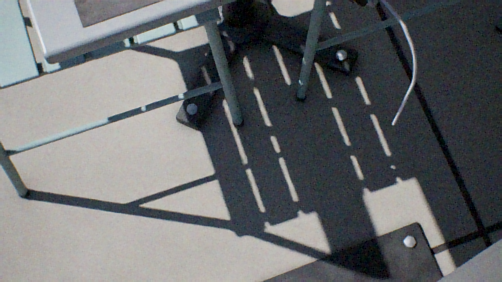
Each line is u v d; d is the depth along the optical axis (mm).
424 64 1619
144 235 1526
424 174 1558
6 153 1354
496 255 617
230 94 1423
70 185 1553
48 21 839
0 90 1607
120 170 1561
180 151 1571
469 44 1631
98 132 1583
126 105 1598
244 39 1604
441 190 1549
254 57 1625
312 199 1545
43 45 832
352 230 1528
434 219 1533
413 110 1593
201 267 1509
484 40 1633
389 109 1594
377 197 1545
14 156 1570
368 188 1550
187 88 1607
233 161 1566
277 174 1558
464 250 1516
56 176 1558
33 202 1544
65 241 1524
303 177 1557
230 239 1524
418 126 1584
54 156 1569
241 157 1568
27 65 1132
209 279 1503
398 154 1569
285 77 1613
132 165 1564
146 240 1524
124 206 1542
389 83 1609
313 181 1554
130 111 1377
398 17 628
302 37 1610
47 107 1597
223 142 1576
